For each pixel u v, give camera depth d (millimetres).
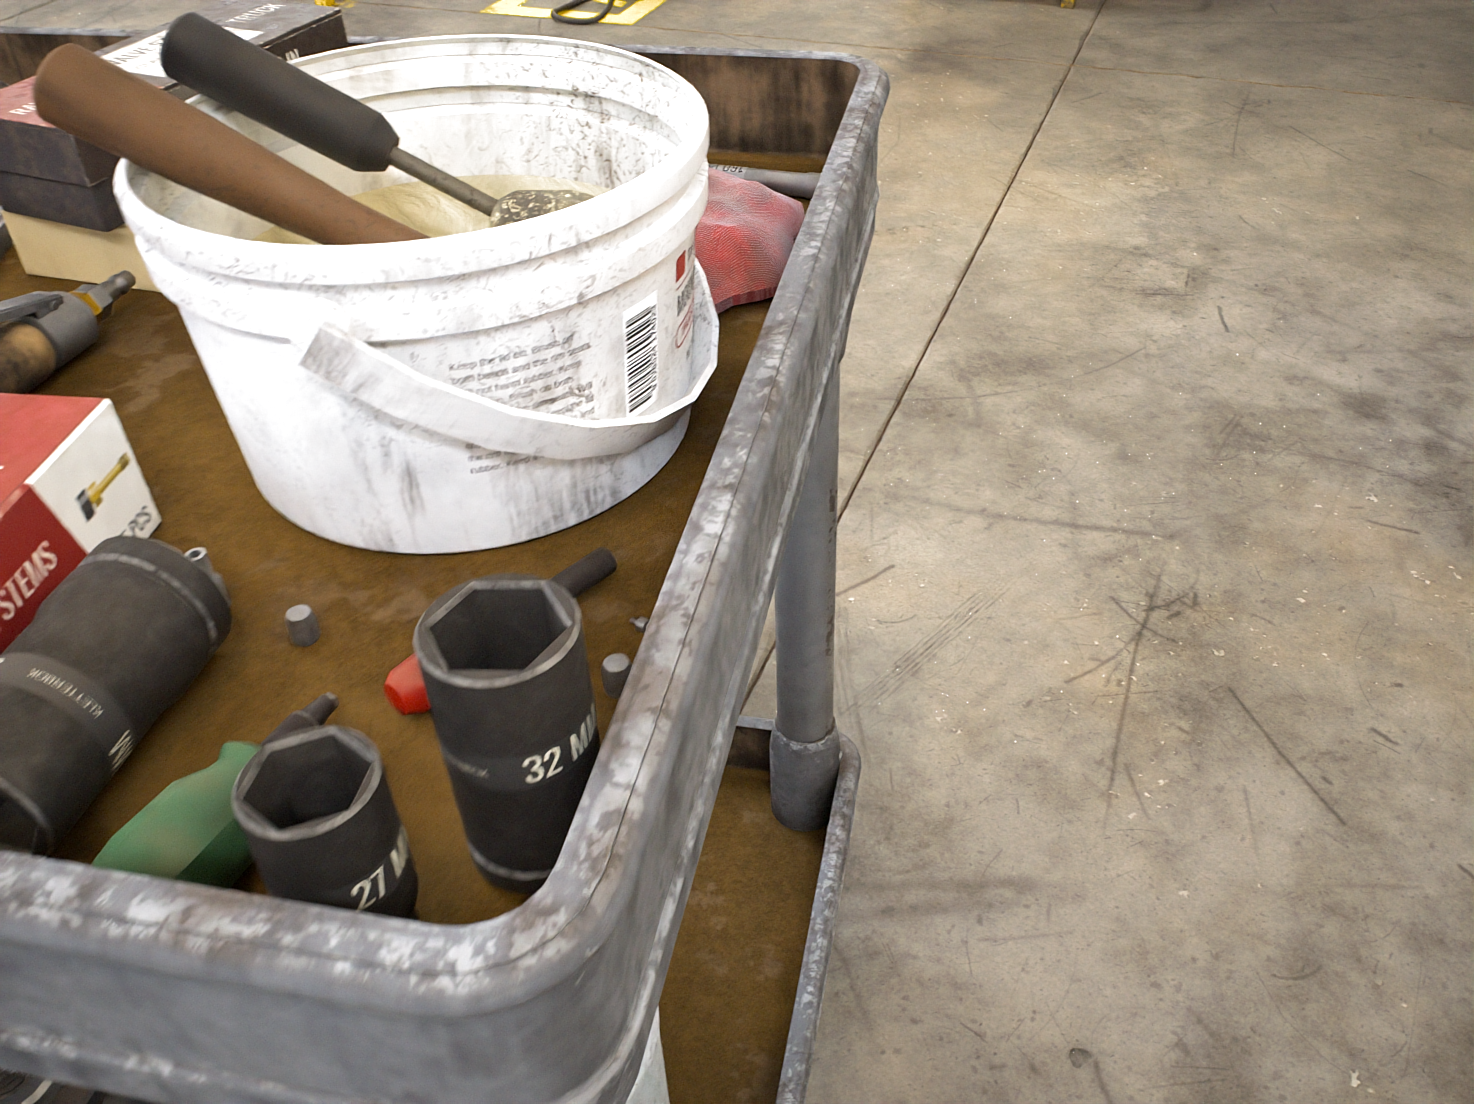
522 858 362
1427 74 3118
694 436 561
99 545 431
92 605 404
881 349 2147
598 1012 322
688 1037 975
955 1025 1181
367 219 477
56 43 853
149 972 311
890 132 2909
